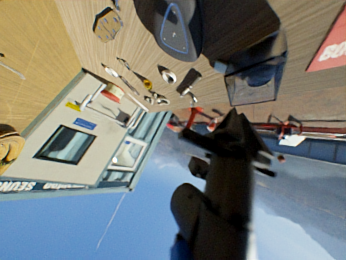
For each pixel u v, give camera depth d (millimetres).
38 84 320
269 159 114
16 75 243
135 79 399
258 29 138
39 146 979
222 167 96
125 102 1434
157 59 258
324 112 946
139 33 210
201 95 329
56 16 239
